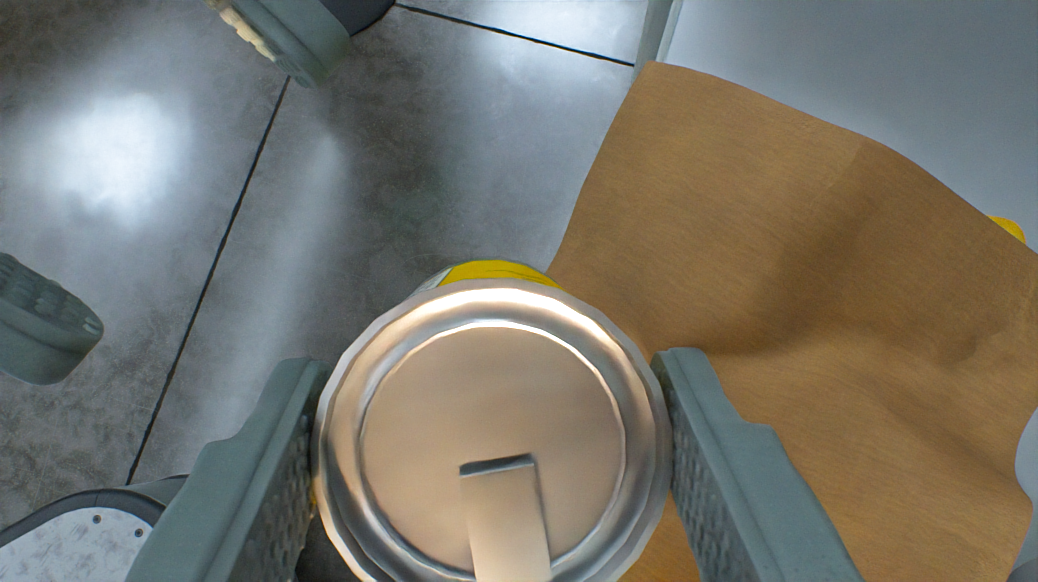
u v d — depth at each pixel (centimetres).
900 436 28.9
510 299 14.2
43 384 12.0
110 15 111.4
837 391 30.3
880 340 31.7
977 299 30.2
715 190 30.9
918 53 35.2
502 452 14.5
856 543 27.3
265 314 100.5
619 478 14.6
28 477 97.9
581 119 103.6
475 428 14.4
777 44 35.7
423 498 14.5
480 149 103.6
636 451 14.6
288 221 103.1
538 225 100.9
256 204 103.8
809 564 9.9
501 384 14.4
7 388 100.5
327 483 14.2
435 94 105.7
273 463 12.2
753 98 31.8
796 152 29.9
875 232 29.1
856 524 27.7
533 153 103.0
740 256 30.3
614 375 14.5
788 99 35.1
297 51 12.2
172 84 108.4
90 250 103.9
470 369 14.3
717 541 11.6
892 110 34.7
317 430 13.8
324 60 12.6
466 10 108.1
